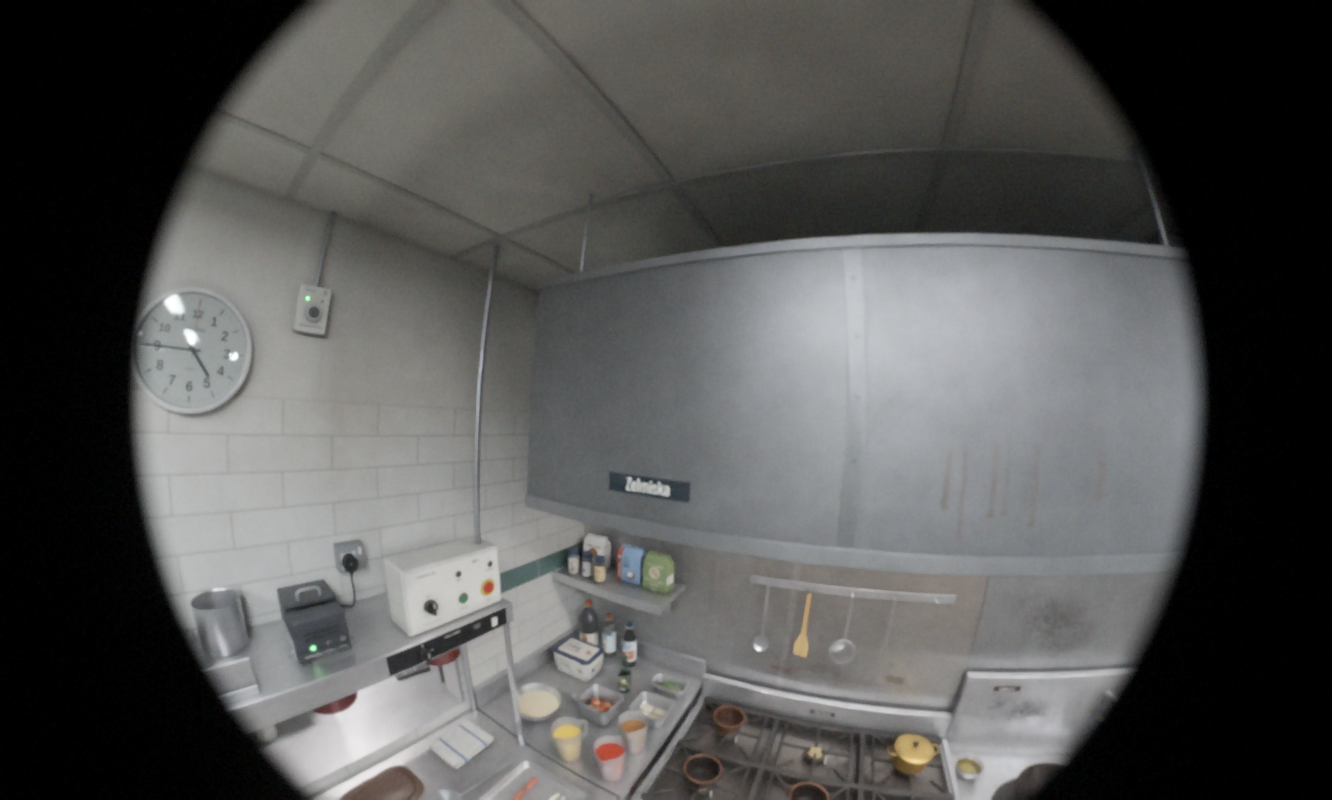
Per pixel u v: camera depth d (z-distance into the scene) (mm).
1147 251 273
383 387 973
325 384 801
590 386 692
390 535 973
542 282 766
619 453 655
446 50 365
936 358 440
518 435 1516
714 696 1486
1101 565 296
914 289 456
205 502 486
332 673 515
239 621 462
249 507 589
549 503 718
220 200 470
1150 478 272
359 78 365
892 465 461
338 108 411
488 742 972
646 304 649
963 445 417
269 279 628
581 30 369
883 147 558
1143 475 279
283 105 357
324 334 790
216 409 526
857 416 486
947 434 428
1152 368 278
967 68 327
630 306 664
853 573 1333
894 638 1221
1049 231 648
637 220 958
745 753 1106
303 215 681
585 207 881
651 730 1175
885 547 454
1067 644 859
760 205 843
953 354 429
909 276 460
